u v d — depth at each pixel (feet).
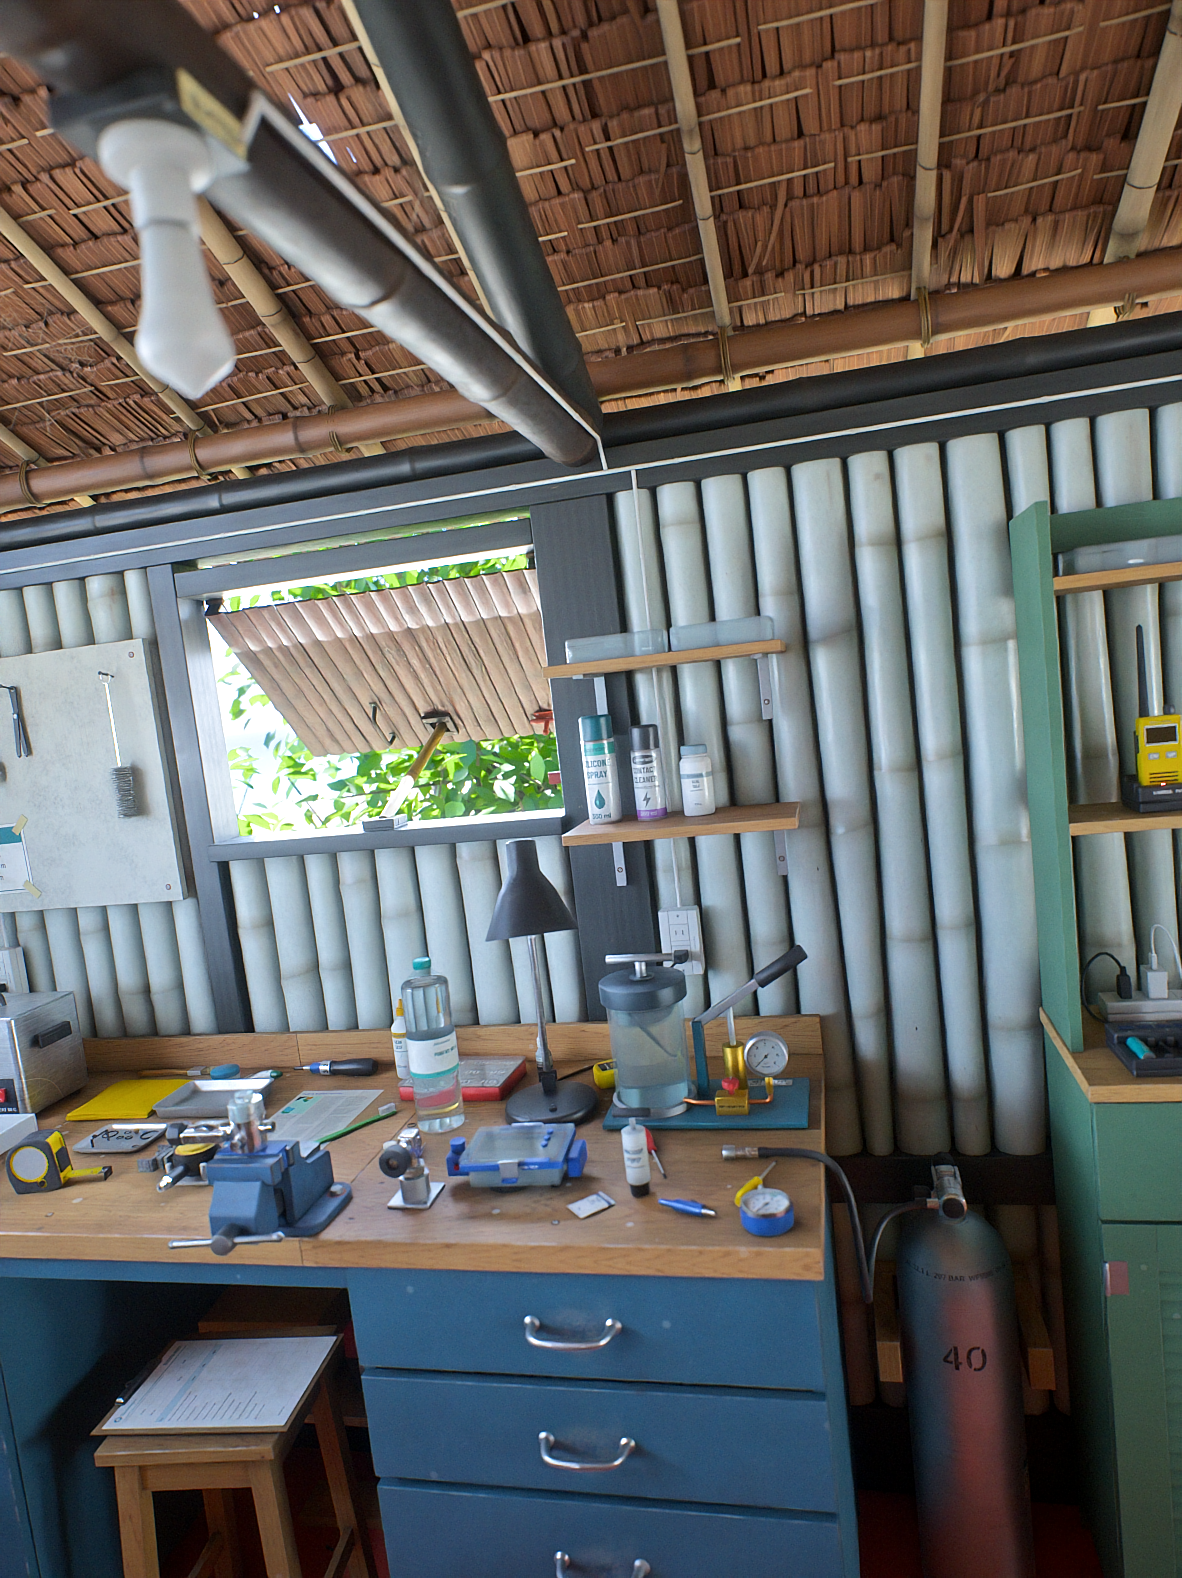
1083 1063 4.750
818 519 5.562
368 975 6.539
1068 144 4.776
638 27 4.216
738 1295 4.008
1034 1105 5.713
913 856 5.690
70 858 6.834
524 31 4.351
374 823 6.314
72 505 7.410
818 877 5.816
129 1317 5.862
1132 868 5.504
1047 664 4.698
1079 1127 4.851
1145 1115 4.487
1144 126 4.616
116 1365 5.731
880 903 5.994
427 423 6.117
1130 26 4.261
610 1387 4.208
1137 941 5.562
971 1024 5.723
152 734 6.570
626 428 5.756
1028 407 5.227
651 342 5.941
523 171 4.866
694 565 5.759
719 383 6.247
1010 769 5.506
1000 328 5.822
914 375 5.387
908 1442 6.090
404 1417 4.432
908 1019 5.803
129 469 6.565
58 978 7.095
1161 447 5.192
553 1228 4.240
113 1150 5.505
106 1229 4.674
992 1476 5.129
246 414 6.526
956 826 5.606
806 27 4.260
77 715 6.680
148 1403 5.141
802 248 5.323
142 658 6.516
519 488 5.879
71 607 6.695
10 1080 6.088
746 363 5.658
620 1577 4.290
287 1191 4.435
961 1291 5.039
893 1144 5.995
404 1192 4.585
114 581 6.630
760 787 5.823
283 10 4.205
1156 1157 4.499
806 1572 4.093
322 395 6.218
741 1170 4.555
